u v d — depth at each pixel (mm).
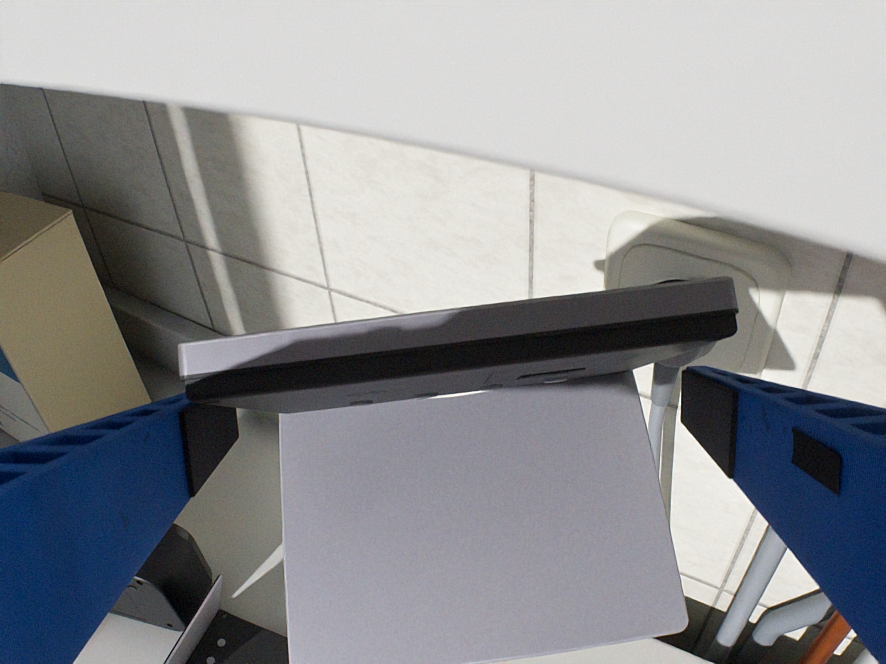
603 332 103
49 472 69
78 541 74
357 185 405
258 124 419
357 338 102
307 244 463
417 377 105
